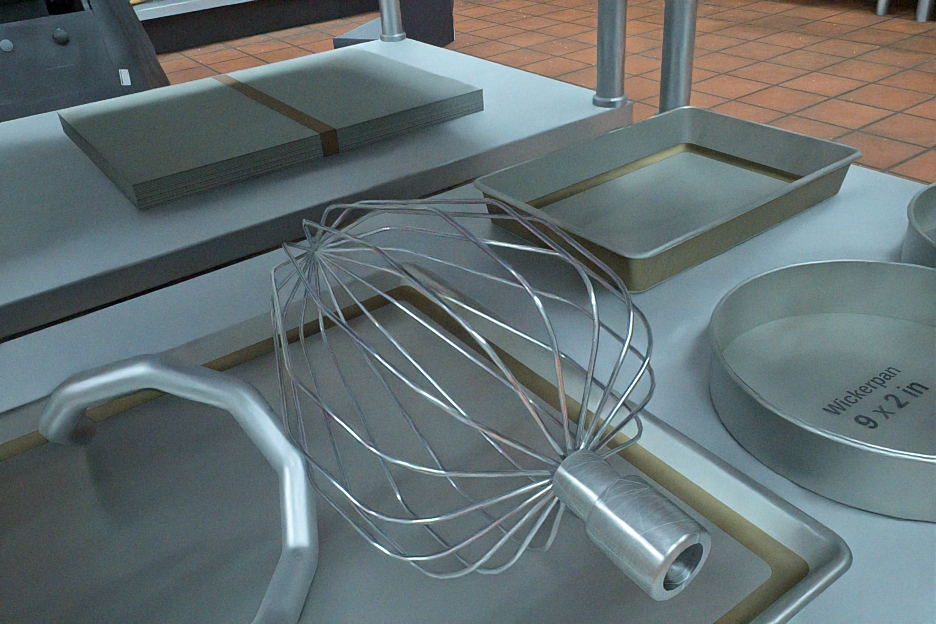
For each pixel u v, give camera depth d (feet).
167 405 2.013
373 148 3.548
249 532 1.627
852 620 1.376
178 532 1.641
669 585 1.145
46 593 1.531
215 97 4.022
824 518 1.571
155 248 2.819
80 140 3.700
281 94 3.992
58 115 3.986
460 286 2.446
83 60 5.484
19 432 1.919
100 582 1.544
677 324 2.188
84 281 2.662
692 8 3.281
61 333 2.366
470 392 1.974
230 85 4.192
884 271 2.079
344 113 3.659
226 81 4.265
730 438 1.785
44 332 2.378
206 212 3.062
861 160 4.893
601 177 3.053
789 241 2.551
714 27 7.988
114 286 2.727
